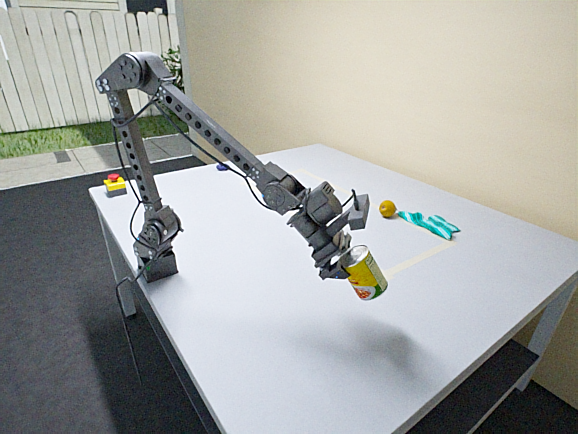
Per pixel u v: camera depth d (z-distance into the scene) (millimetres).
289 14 2221
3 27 4347
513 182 1423
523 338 1560
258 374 737
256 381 722
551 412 1455
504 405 1479
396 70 1716
